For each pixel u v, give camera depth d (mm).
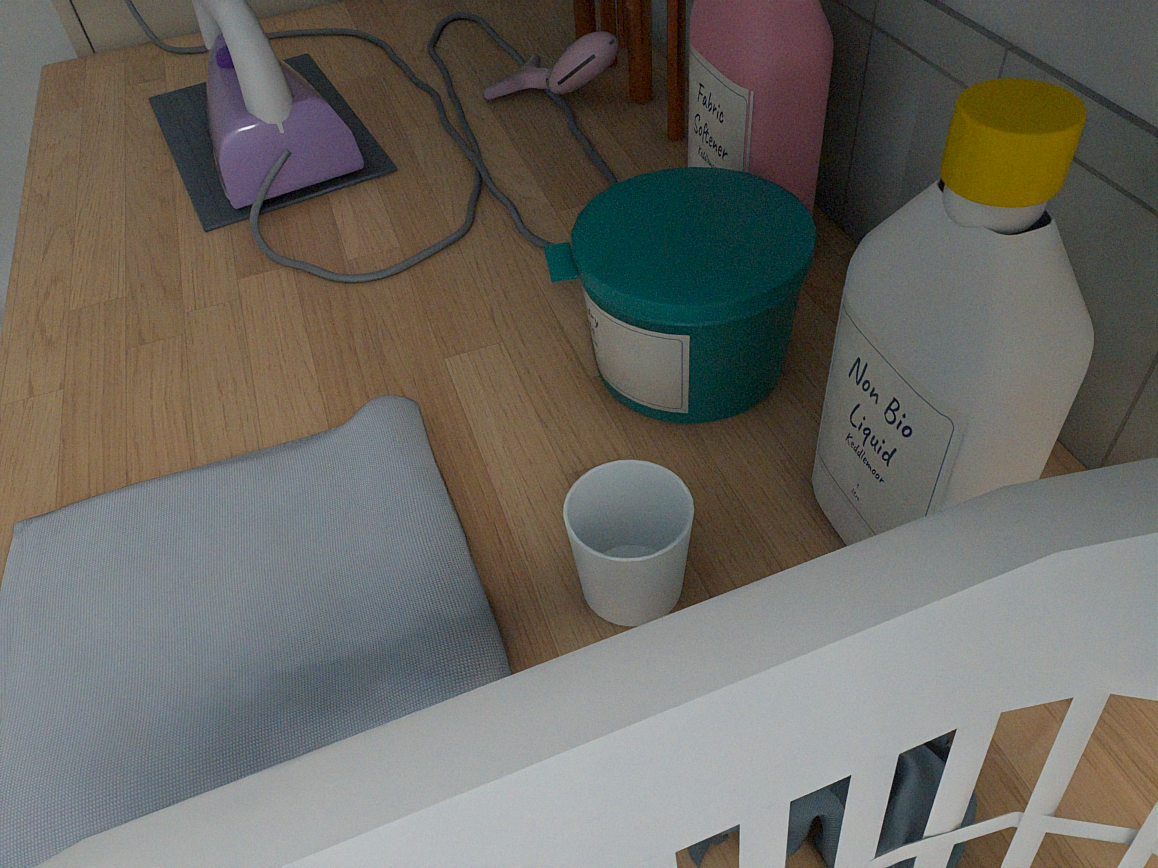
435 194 764
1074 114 310
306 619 476
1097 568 184
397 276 688
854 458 443
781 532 497
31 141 893
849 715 187
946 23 512
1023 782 395
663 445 548
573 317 638
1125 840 238
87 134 893
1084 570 184
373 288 680
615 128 816
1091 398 490
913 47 544
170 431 591
